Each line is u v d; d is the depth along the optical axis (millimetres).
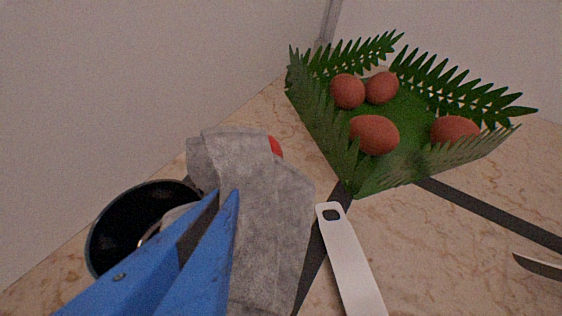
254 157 178
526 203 300
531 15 357
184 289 67
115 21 173
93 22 162
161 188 214
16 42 135
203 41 254
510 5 363
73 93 172
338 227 248
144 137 247
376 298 200
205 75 281
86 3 154
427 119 402
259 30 332
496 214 285
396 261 238
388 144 294
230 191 156
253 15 305
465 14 398
